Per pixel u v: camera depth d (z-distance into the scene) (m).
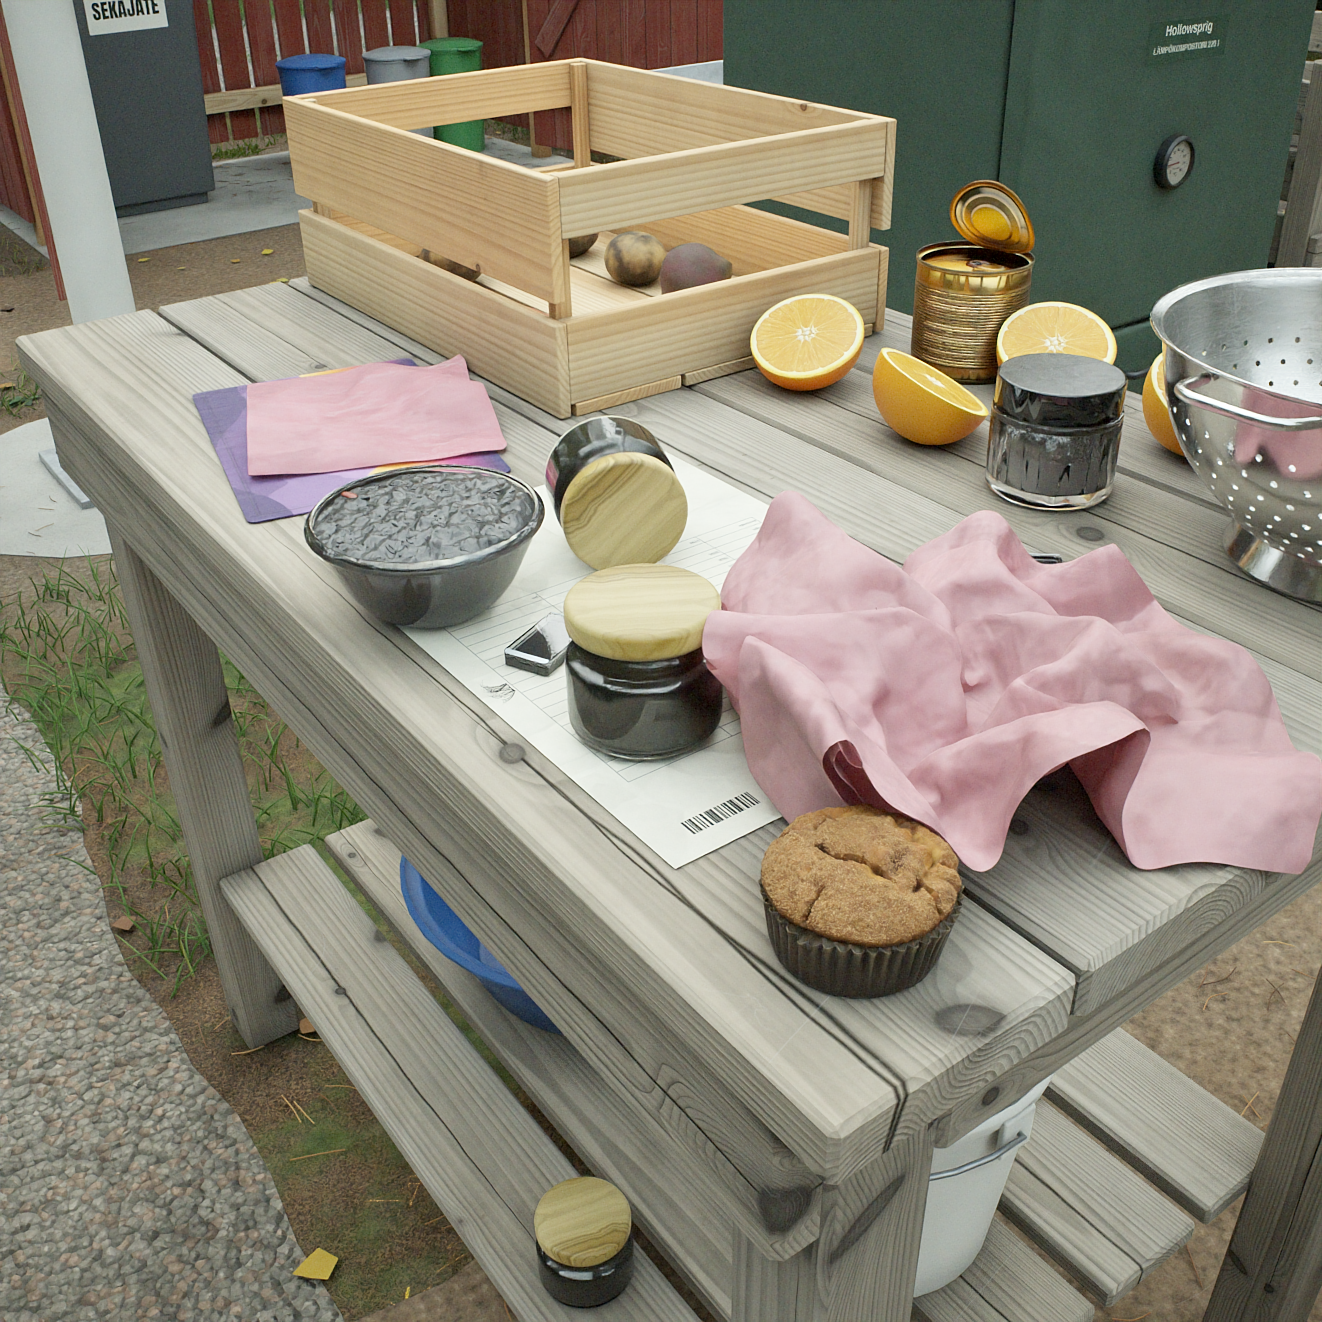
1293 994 1.517
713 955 0.496
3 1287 1.237
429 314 1.044
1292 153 2.499
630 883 0.530
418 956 1.275
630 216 0.898
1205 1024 1.484
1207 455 0.682
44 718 2.044
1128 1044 1.154
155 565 0.974
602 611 0.577
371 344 1.081
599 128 1.288
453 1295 1.228
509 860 0.577
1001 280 0.944
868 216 1.037
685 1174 1.054
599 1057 0.580
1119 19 1.945
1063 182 2.018
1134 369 2.315
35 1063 1.469
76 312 2.637
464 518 0.674
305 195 1.167
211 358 1.062
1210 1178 1.036
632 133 1.249
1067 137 1.983
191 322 1.142
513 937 0.617
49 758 1.960
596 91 1.273
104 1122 1.400
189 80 4.619
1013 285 0.950
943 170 2.077
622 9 4.774
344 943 1.279
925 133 2.081
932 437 0.867
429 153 0.962
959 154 2.041
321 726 0.759
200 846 1.336
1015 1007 0.471
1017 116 1.933
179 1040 1.498
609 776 0.588
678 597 0.586
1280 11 2.156
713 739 0.609
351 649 0.683
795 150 0.955
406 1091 1.128
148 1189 1.329
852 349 0.947
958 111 2.016
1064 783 0.578
